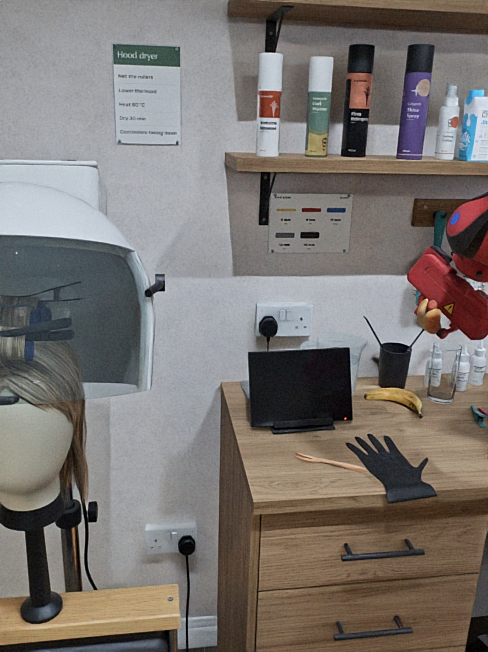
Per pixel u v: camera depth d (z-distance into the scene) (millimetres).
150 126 1414
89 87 1373
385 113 1486
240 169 1273
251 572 1214
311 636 1291
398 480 1216
